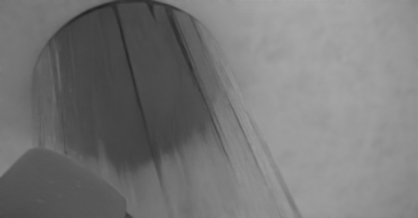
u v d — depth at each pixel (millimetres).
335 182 132
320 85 121
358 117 126
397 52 121
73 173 51
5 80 109
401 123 129
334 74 120
